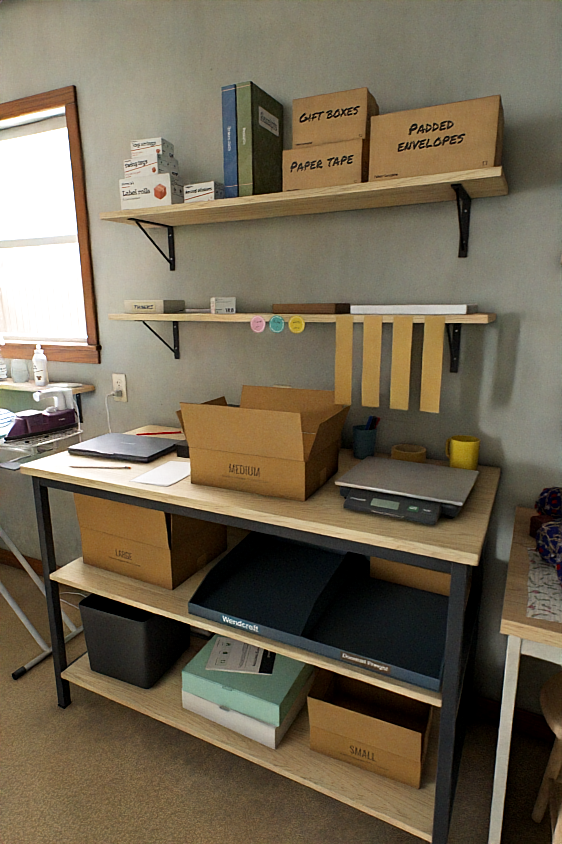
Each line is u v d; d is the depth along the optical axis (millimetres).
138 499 1397
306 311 1475
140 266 1939
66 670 1731
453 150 1197
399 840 1320
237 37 1593
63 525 2459
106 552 1638
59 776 1505
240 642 1640
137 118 1812
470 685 1643
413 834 1334
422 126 1215
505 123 1327
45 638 2121
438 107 1192
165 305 1713
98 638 1667
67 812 1400
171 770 1518
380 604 1448
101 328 2091
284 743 1437
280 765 1370
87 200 1987
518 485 1494
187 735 1639
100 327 2093
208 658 1575
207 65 1655
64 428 1912
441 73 1368
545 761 1543
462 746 1447
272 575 1606
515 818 1375
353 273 1581
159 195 1630
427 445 1589
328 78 1498
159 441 1729
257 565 1668
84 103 1899
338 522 1133
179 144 1759
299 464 1235
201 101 1690
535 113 1295
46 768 1531
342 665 1214
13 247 2335
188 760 1550
